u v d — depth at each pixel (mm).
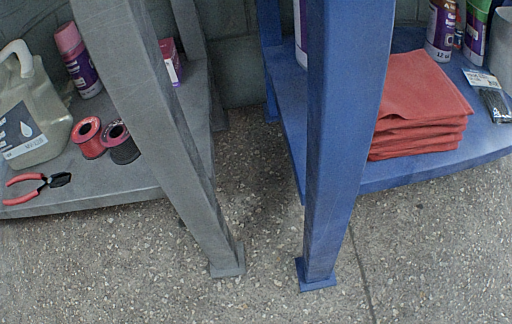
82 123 467
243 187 648
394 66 422
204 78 558
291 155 432
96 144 462
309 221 345
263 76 727
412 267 496
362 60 167
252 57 681
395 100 378
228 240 463
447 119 361
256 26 620
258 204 620
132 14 176
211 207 370
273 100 709
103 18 171
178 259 567
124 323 494
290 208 605
